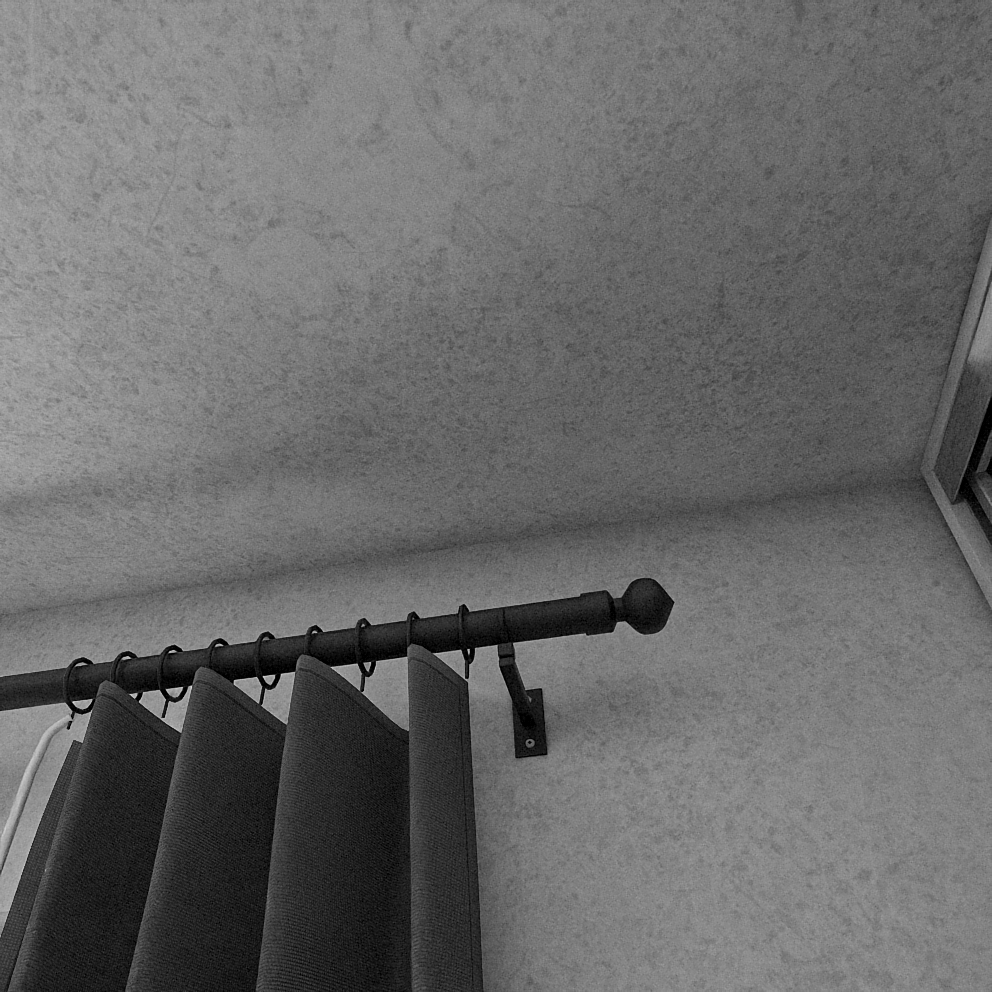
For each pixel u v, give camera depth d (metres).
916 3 0.458
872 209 0.553
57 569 0.821
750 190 0.539
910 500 0.747
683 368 0.652
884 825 0.578
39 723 0.777
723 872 0.579
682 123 0.505
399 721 0.705
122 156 0.509
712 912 0.564
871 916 0.544
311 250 0.562
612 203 0.543
